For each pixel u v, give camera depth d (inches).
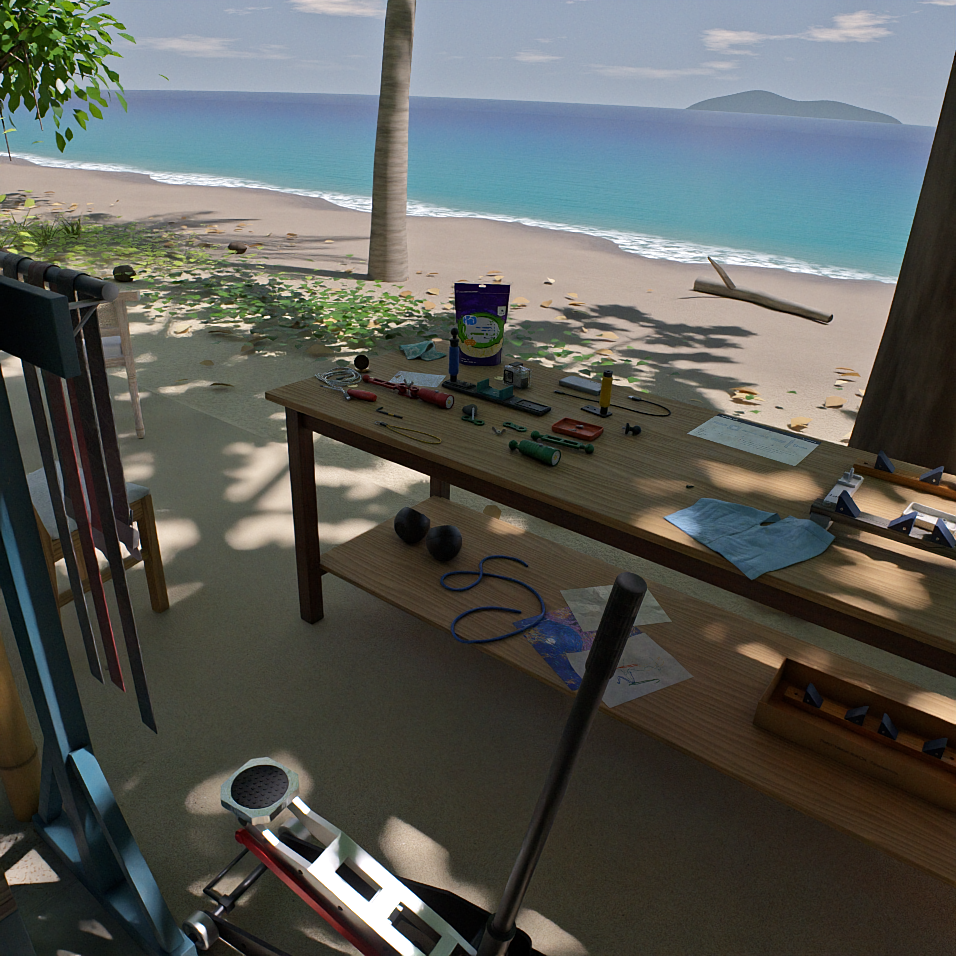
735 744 74.37
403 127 297.75
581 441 80.67
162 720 86.13
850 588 57.73
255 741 84.04
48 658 54.19
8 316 43.22
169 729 84.96
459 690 92.75
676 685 81.79
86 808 60.48
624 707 78.55
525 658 84.94
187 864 69.99
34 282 46.45
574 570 101.14
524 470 73.94
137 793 76.89
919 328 94.15
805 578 58.77
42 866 68.74
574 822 76.14
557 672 83.00
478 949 52.75
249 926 64.92
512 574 99.76
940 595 57.23
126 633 55.40
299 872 57.74
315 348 207.55
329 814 75.86
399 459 82.89
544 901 68.28
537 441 80.23
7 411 47.11
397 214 306.12
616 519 66.10
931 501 71.31
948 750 73.94
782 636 89.97
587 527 70.66
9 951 47.70
